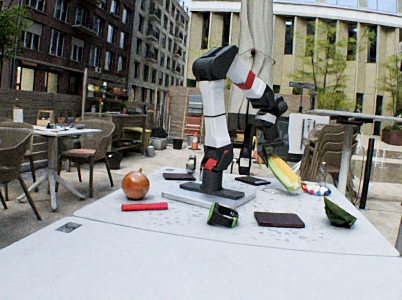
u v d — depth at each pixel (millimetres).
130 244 578
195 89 10137
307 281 479
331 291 446
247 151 2225
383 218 3222
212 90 885
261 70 2090
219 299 419
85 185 3762
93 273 453
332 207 736
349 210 908
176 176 1188
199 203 863
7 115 3635
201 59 899
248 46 2073
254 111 2092
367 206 3717
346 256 577
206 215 792
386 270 511
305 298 427
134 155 6527
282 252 592
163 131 8716
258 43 2061
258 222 740
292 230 719
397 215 3344
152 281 453
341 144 3701
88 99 5621
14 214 2490
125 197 887
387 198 4091
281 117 6454
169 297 414
